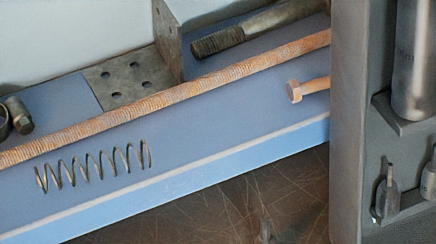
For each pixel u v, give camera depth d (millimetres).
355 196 543
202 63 581
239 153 547
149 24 582
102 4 560
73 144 549
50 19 552
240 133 550
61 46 567
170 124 555
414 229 619
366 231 617
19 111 551
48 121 559
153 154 544
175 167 538
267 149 555
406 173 603
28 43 556
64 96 569
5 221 521
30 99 568
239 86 570
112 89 568
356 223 553
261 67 573
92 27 567
